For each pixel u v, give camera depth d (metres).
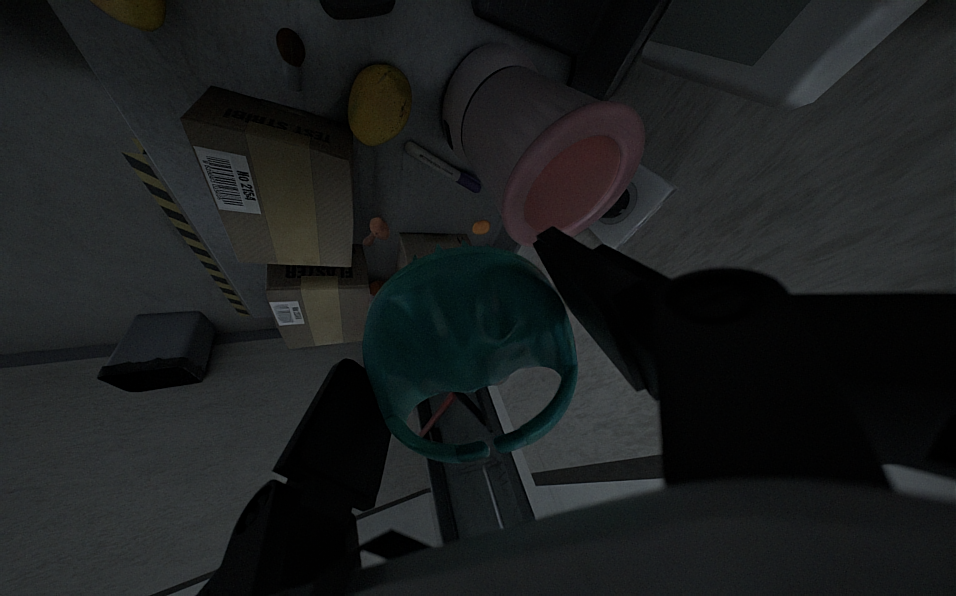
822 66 0.109
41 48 0.620
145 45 0.206
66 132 0.742
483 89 0.241
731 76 0.134
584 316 0.060
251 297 0.454
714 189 0.214
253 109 0.229
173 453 1.215
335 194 0.265
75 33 0.193
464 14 0.246
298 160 0.229
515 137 0.189
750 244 0.197
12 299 1.074
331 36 0.232
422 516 1.317
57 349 1.345
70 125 0.733
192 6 0.198
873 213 0.150
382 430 0.089
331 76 0.254
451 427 1.123
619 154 0.194
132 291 1.207
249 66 0.232
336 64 0.248
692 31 0.146
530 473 0.487
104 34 0.197
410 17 0.237
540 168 0.178
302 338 0.421
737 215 0.202
